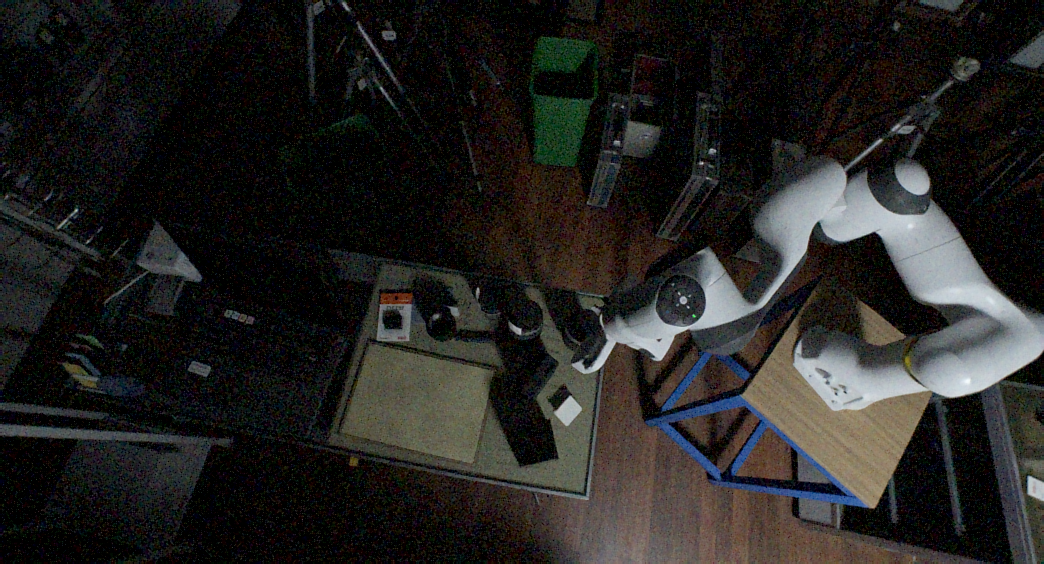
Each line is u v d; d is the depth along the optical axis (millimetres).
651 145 2192
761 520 1660
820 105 1961
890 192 645
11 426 869
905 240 714
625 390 1839
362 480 1659
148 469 1348
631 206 2187
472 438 873
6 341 1635
